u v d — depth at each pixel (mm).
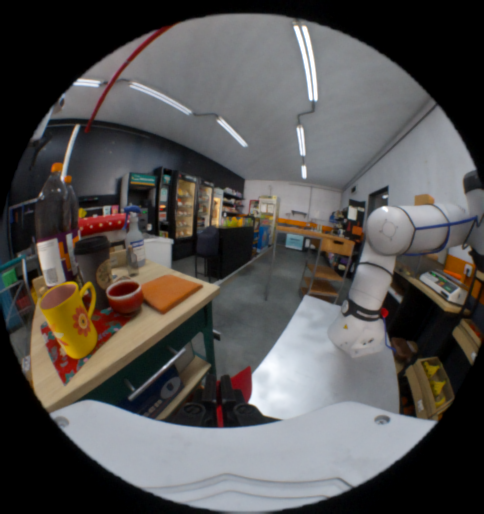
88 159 833
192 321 331
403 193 957
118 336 161
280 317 1558
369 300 256
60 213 94
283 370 255
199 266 2836
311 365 262
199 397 57
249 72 573
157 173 2164
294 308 1746
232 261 2584
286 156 2983
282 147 2532
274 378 235
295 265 3548
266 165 3890
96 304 187
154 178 1939
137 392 125
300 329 391
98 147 885
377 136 959
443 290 231
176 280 380
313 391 194
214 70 514
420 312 533
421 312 526
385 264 254
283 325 1426
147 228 2138
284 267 3309
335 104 791
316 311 484
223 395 55
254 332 1304
